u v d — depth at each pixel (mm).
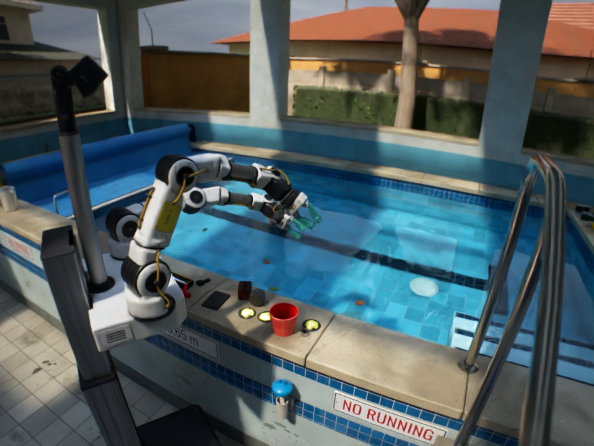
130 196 2976
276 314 1343
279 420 1470
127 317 868
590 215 2442
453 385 1086
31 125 3908
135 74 4962
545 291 497
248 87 7824
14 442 1581
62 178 2975
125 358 1971
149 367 1857
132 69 4888
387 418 1169
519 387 1062
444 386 1084
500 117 3012
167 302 938
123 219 1090
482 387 768
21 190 2649
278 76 3870
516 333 684
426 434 1116
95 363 964
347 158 3864
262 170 1042
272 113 4075
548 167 636
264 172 1043
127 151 3618
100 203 2743
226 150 4225
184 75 6012
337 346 1264
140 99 5173
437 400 1032
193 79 6238
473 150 3233
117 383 1045
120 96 5038
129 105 5107
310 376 1263
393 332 1337
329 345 1268
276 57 3795
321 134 3899
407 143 3508
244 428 1635
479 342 1097
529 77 2775
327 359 1203
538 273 622
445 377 1120
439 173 3467
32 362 2072
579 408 974
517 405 996
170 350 1660
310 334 1320
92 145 3224
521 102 2880
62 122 772
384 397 1140
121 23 4618
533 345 470
